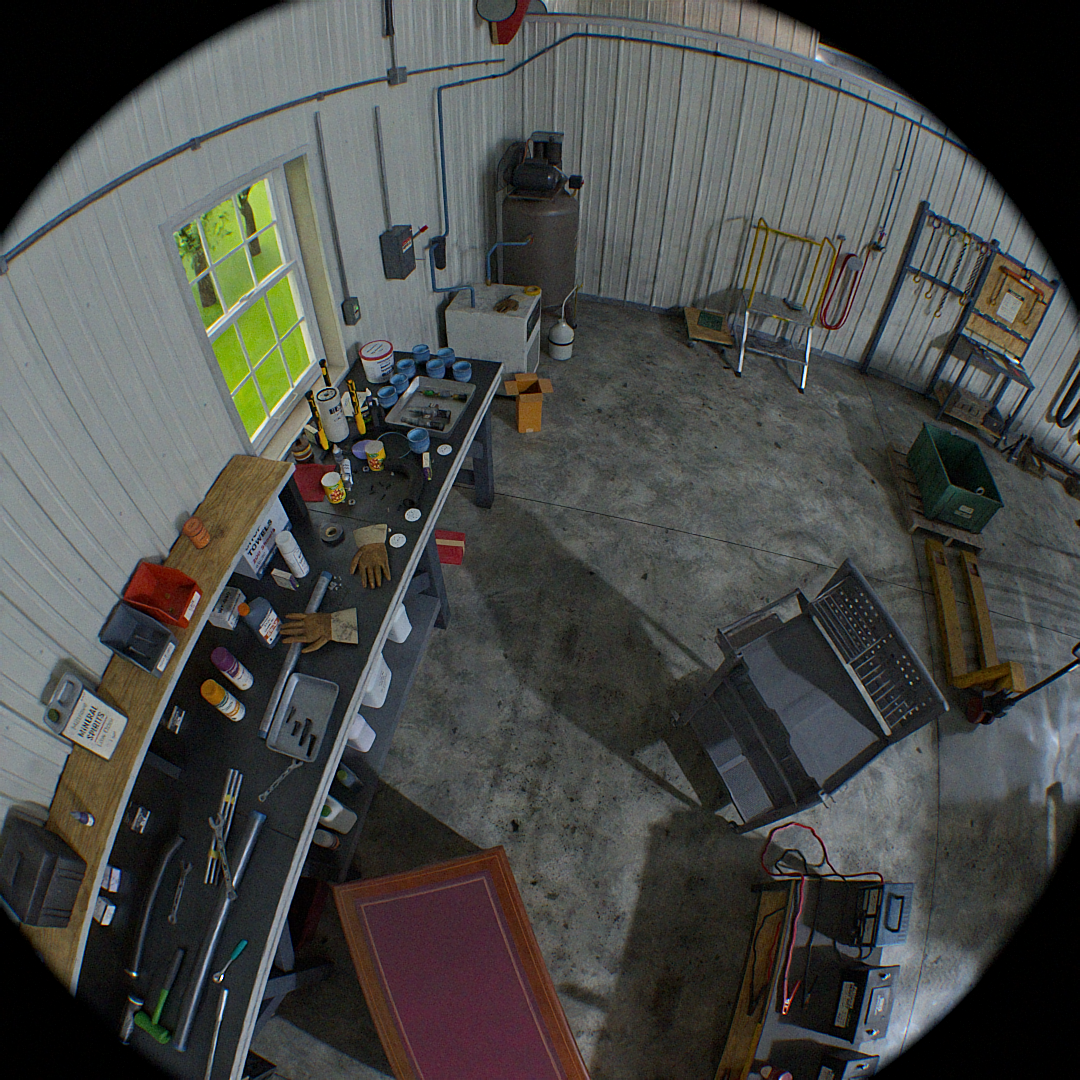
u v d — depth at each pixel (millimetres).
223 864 1250
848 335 4244
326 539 1947
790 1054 1272
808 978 1468
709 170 3427
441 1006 1273
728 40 2338
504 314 3328
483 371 2537
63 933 860
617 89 3003
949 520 3135
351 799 2065
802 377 4084
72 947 843
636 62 2757
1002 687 2366
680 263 4272
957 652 2654
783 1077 1096
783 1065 1246
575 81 3028
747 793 2245
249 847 1307
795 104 2634
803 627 1933
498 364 2570
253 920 1211
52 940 835
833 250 3614
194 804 1396
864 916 1509
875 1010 1173
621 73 2876
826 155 2898
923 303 3602
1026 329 3121
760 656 1872
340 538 1964
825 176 3073
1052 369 3287
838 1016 1302
